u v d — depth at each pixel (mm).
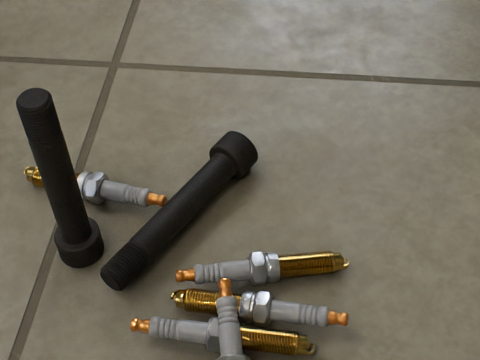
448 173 395
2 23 490
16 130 427
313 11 485
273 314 333
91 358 335
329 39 467
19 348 339
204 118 427
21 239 378
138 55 464
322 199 387
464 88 435
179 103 436
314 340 336
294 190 391
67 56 466
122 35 477
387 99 432
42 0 504
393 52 457
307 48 462
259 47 465
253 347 327
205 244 372
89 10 495
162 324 329
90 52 468
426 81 440
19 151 417
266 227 377
